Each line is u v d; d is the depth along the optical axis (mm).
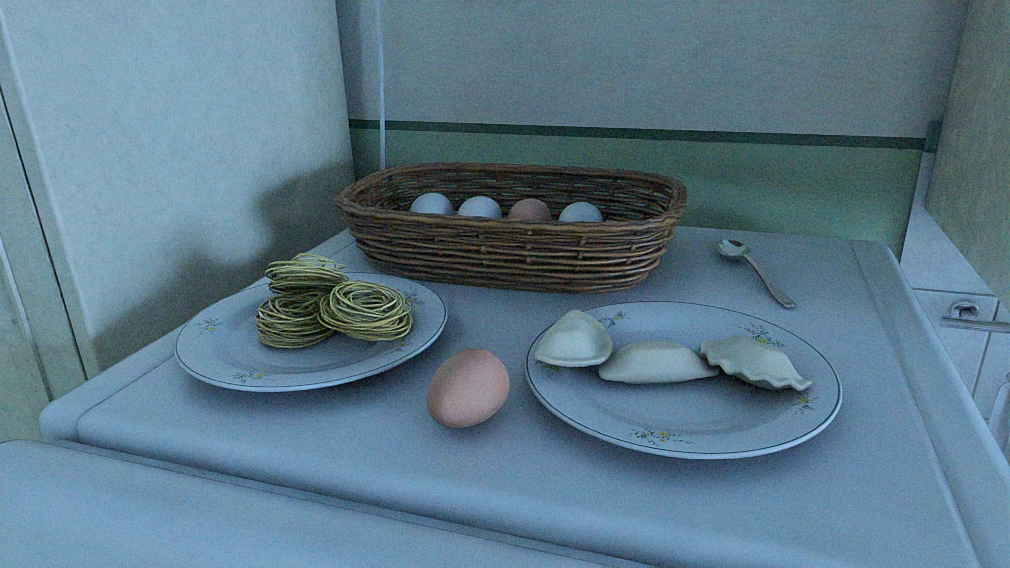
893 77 689
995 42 560
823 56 701
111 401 441
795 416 381
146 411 429
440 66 828
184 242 624
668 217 556
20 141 485
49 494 367
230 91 661
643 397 419
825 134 728
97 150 529
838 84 707
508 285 593
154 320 599
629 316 505
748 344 422
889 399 424
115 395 448
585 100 791
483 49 804
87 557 361
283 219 760
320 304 483
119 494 362
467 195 754
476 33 800
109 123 537
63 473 377
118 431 418
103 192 538
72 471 378
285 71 738
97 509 356
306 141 787
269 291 562
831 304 553
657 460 373
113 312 558
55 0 485
